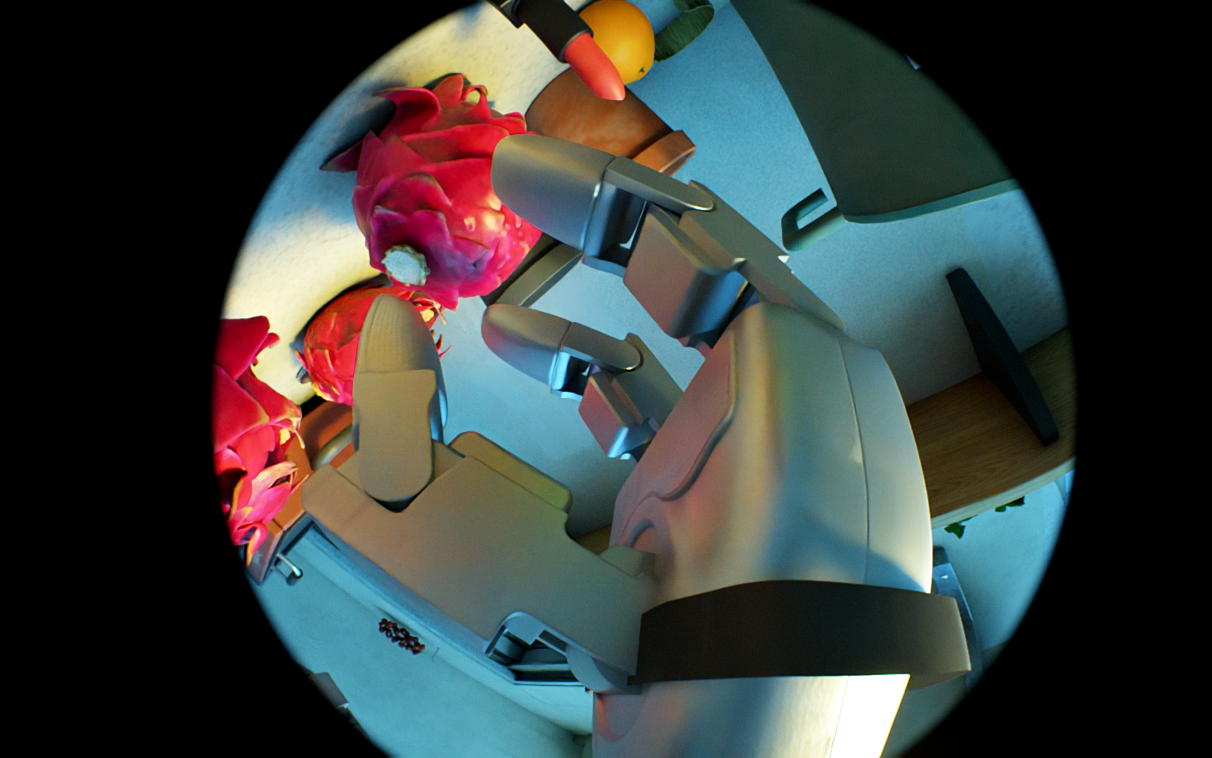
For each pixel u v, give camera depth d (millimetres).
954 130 124
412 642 1843
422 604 52
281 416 144
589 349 128
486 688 2008
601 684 55
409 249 147
